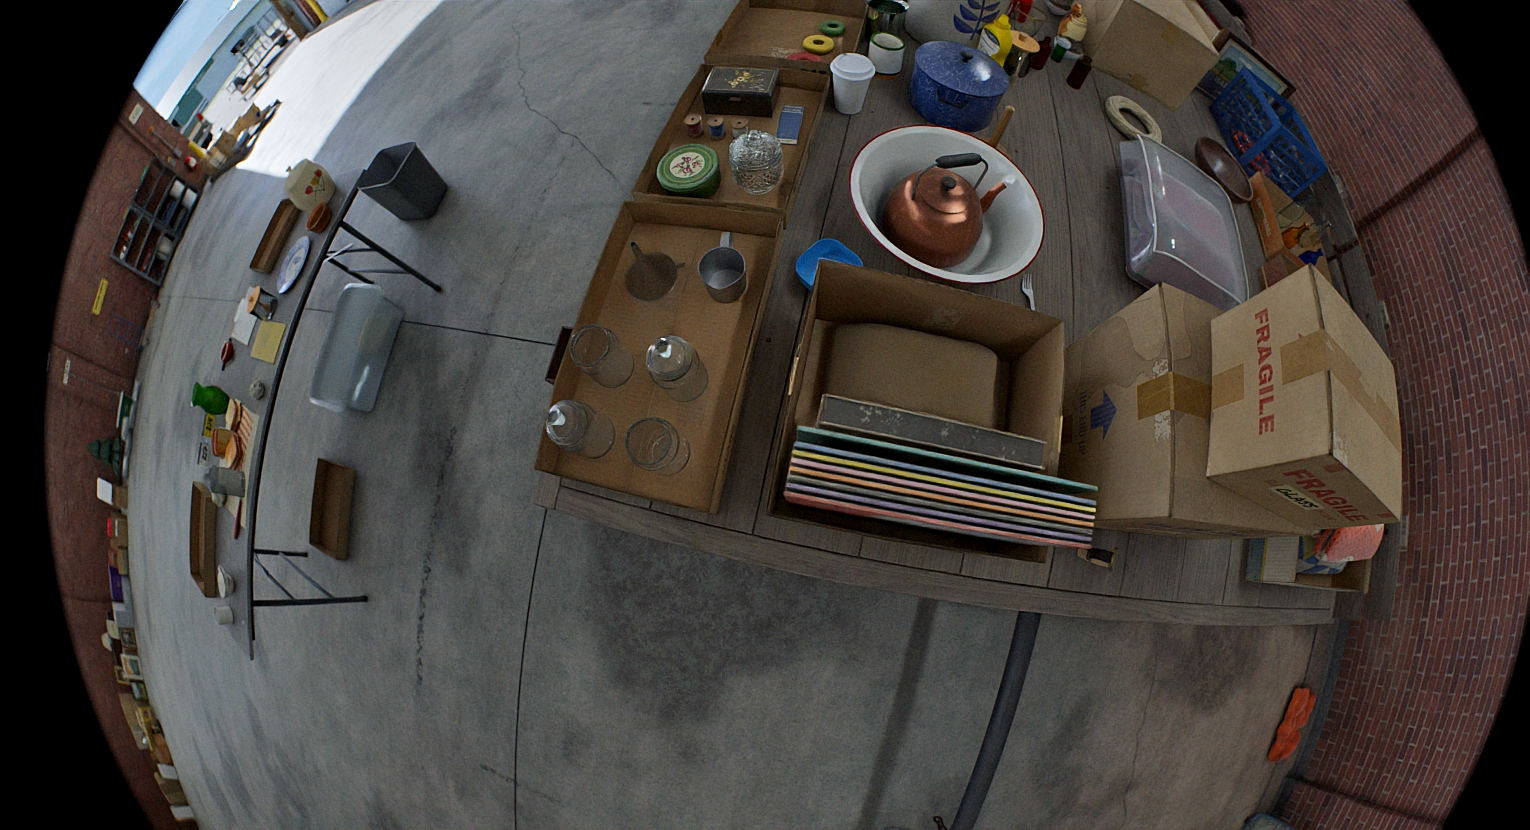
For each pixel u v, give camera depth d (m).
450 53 2.042
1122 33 0.777
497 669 1.413
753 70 0.805
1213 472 0.419
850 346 0.712
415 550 1.480
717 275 0.791
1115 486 0.551
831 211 0.826
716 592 1.480
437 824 1.249
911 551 0.725
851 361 0.703
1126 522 0.553
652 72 1.878
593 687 1.416
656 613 1.466
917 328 0.734
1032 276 0.809
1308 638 1.390
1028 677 1.427
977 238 0.747
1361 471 0.234
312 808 1.139
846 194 0.833
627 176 1.750
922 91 0.807
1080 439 0.662
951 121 0.838
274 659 1.326
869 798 1.353
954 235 0.716
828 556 0.723
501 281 1.669
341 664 1.368
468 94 1.916
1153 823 1.268
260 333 0.863
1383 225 1.022
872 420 0.529
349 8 2.853
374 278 1.693
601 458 0.738
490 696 1.392
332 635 1.390
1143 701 1.393
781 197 0.821
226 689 1.211
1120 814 1.294
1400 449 0.238
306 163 0.766
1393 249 0.979
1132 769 1.336
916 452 0.425
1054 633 1.454
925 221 0.708
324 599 1.166
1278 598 0.694
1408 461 1.000
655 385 0.763
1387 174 0.788
